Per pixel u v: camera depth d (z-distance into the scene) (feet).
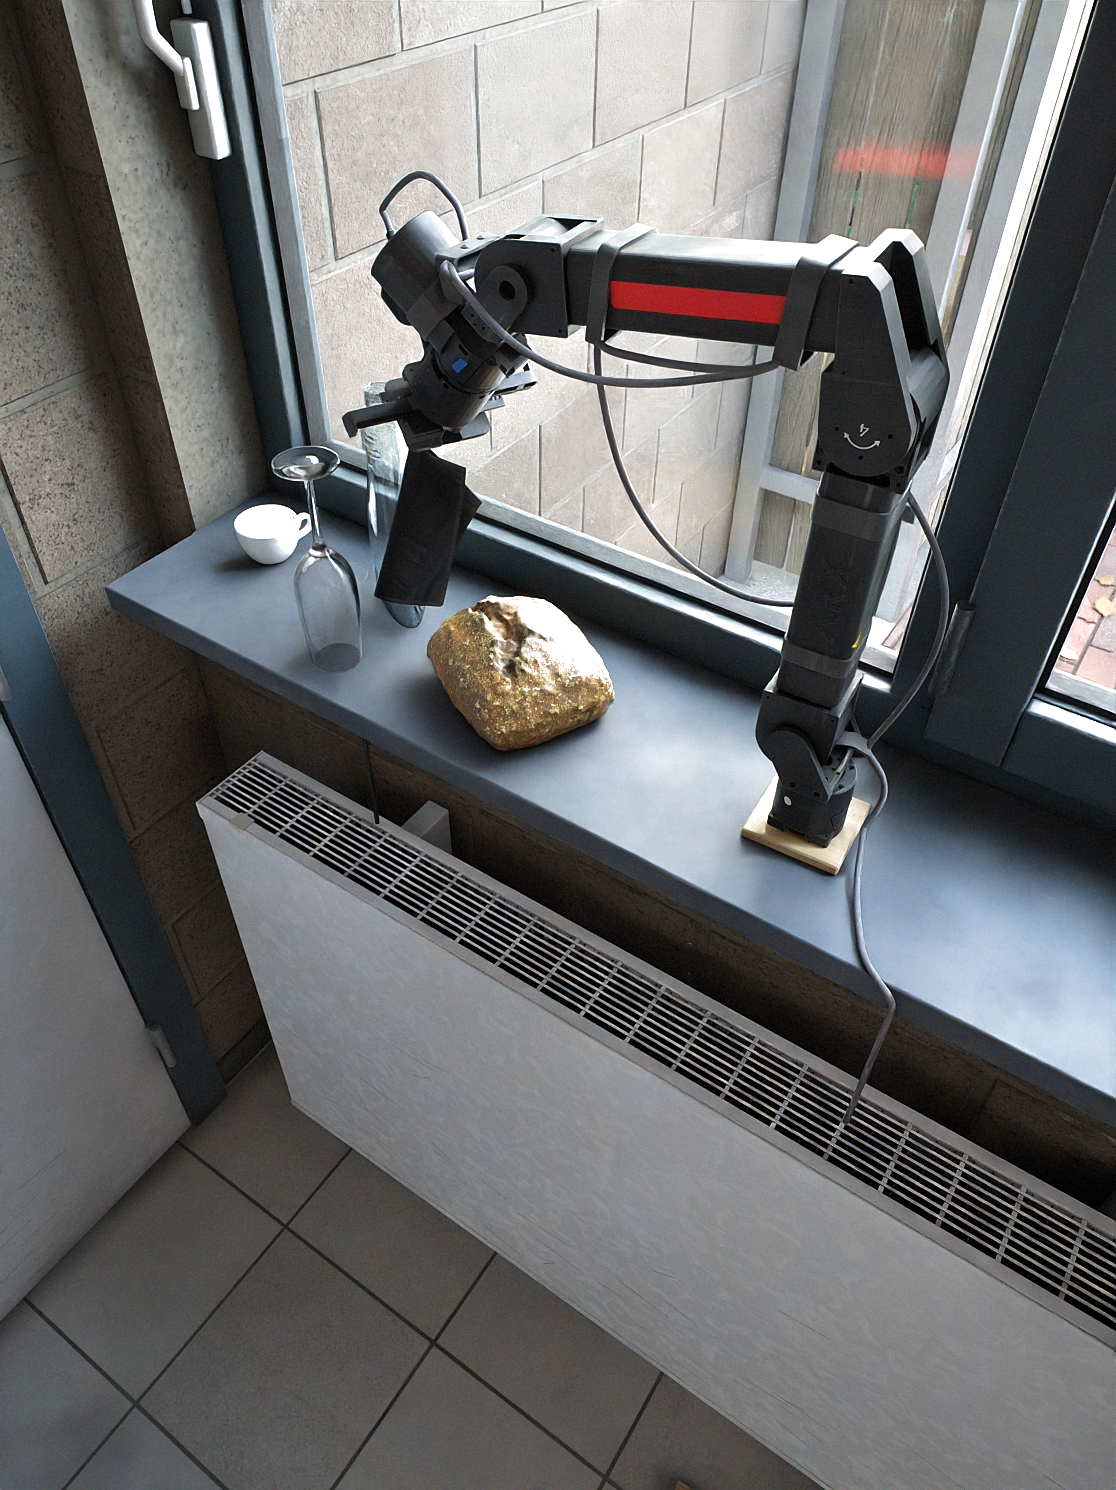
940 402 2.167
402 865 3.910
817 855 2.885
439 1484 4.827
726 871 2.885
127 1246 5.558
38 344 3.483
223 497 4.110
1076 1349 2.778
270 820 3.962
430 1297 5.396
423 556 3.315
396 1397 5.080
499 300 2.342
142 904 4.883
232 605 3.715
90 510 3.898
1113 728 2.787
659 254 2.157
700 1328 4.165
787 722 2.679
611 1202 3.949
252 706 4.594
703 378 2.138
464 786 3.202
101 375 3.726
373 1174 5.847
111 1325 5.285
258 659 3.505
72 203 3.370
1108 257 2.134
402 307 2.531
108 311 3.568
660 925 3.800
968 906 2.809
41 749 4.050
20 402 3.520
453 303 2.462
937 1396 3.369
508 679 3.106
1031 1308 2.777
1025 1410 3.108
